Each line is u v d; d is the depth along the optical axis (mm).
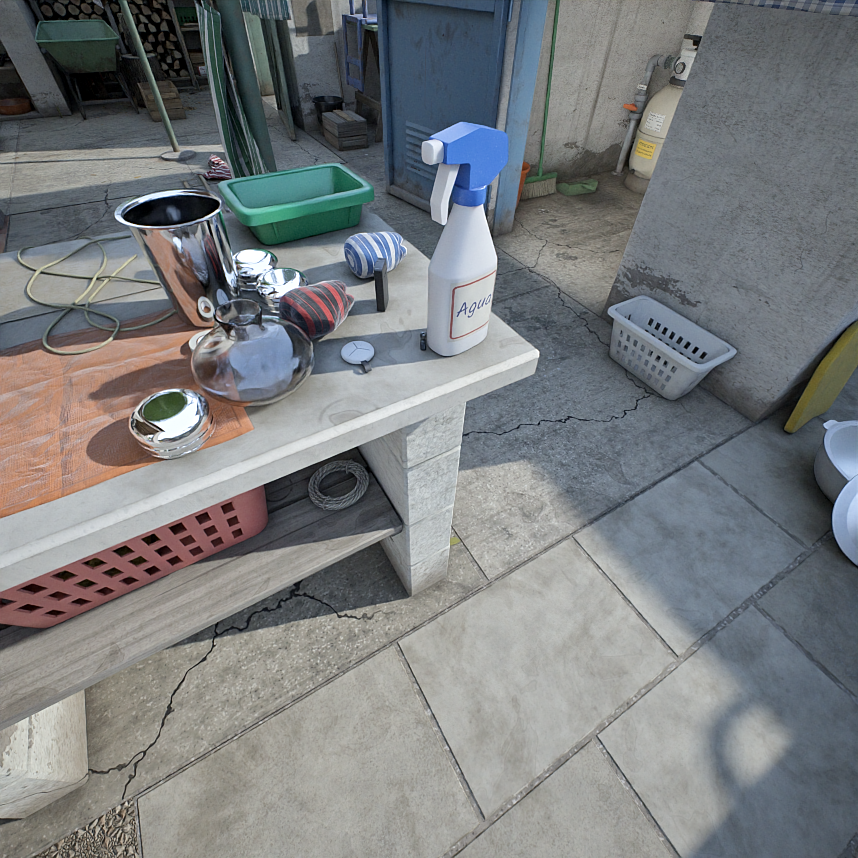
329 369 536
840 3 738
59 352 540
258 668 1024
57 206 2777
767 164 1296
